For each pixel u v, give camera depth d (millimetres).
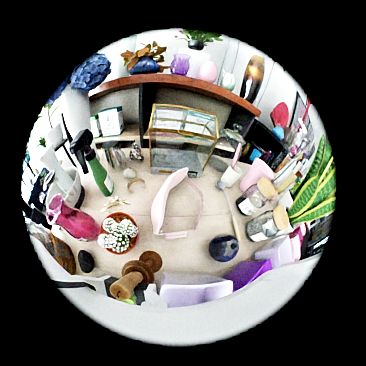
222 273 171
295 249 119
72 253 105
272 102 313
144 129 432
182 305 102
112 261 150
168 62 222
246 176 339
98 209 221
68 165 682
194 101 463
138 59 100
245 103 263
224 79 202
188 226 249
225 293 79
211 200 315
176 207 279
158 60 148
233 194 351
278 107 250
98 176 191
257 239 202
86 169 135
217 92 249
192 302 109
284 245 142
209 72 176
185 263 186
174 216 262
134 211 247
